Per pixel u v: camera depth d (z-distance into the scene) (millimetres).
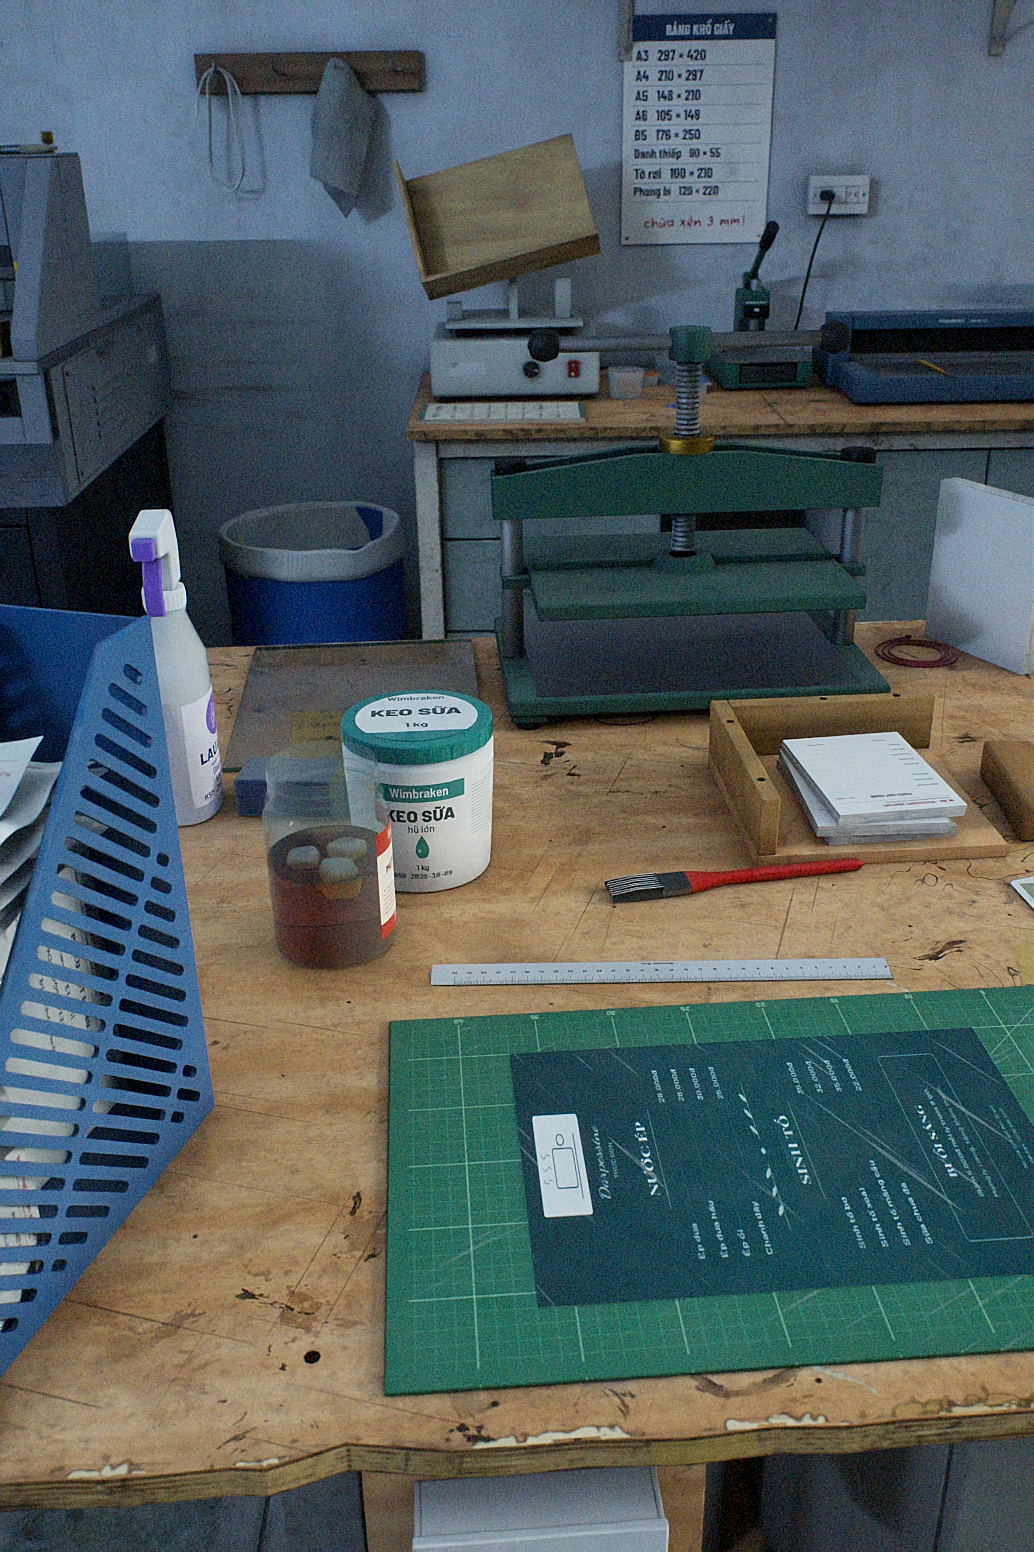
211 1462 634
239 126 2800
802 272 2981
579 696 1356
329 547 3086
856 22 2785
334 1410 658
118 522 2669
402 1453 640
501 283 2983
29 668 761
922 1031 912
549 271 2974
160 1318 710
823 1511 1017
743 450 1403
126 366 2648
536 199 2717
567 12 2772
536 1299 713
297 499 3172
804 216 2935
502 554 1411
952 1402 656
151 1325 706
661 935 1029
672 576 1393
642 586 1366
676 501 1381
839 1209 767
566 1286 720
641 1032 917
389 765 1042
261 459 3133
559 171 2714
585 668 1422
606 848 1150
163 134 2855
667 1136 823
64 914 685
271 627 2819
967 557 1511
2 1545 1423
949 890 1081
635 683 1383
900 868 1113
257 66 2787
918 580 2688
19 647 758
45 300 2194
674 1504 713
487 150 2875
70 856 684
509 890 1091
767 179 2899
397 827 1062
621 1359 678
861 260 2973
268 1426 651
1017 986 958
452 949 1016
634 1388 667
